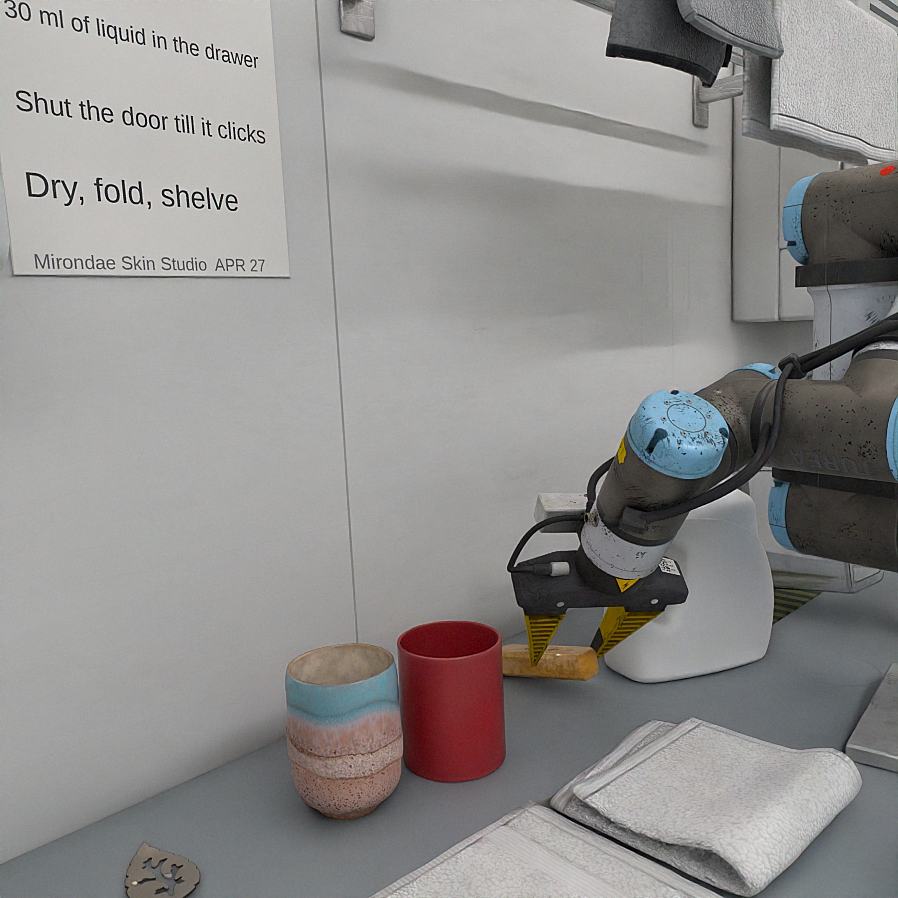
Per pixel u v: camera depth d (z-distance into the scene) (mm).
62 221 551
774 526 731
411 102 757
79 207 557
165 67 592
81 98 553
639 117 1013
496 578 891
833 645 846
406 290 770
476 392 847
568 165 924
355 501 747
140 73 579
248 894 511
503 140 847
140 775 622
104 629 594
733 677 783
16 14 522
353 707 556
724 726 691
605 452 1017
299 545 707
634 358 1046
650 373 1074
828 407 535
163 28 588
